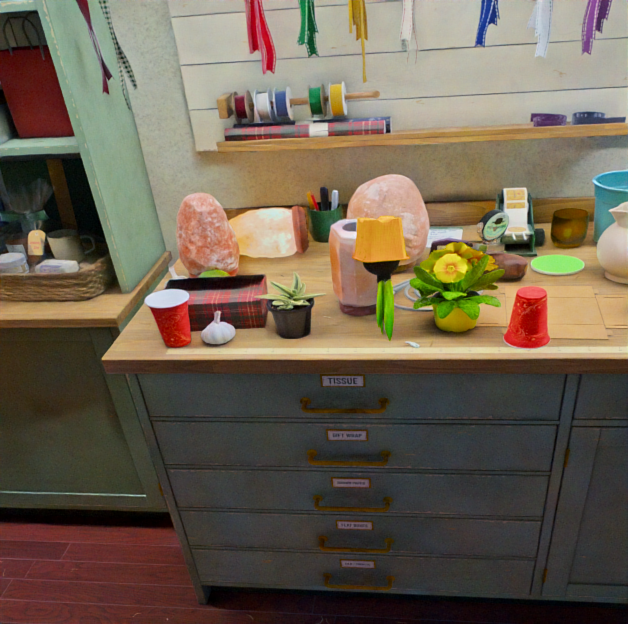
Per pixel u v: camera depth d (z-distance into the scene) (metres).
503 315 1.405
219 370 1.361
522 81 1.621
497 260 1.528
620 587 1.687
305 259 1.737
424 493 1.559
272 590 1.931
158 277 1.962
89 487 2.106
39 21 1.662
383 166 1.802
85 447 1.999
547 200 1.790
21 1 1.379
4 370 1.849
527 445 1.438
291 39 1.620
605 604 1.809
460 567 1.706
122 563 2.078
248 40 1.559
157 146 1.835
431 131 1.675
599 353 1.260
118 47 1.564
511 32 1.561
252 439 1.513
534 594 1.741
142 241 1.848
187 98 1.729
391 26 1.580
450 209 1.834
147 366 1.375
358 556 1.722
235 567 1.805
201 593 1.894
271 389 1.420
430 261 1.342
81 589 2.003
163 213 1.954
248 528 1.702
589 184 1.773
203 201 1.542
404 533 1.650
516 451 1.452
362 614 1.858
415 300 1.484
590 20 1.459
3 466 2.089
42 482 2.116
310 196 1.752
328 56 1.637
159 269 1.934
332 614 1.865
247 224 1.694
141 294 1.813
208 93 1.716
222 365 1.352
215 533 1.728
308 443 1.503
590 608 1.822
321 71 1.656
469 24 1.560
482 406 1.388
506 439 1.434
